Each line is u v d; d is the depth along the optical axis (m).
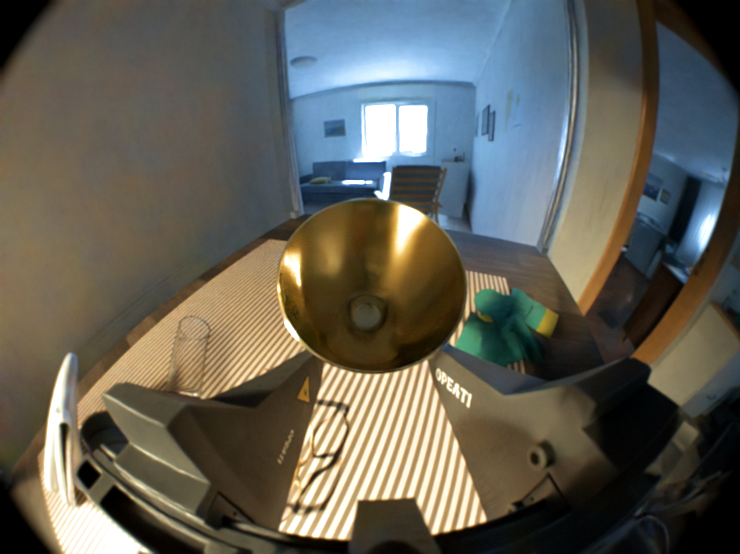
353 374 0.289
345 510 0.141
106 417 0.116
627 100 0.229
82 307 0.259
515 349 0.284
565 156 0.405
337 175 4.421
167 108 0.363
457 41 1.380
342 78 2.912
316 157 4.687
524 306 0.362
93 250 0.283
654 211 2.314
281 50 0.494
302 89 3.316
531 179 0.884
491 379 0.050
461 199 3.311
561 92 0.454
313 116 4.100
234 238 0.776
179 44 0.275
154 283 0.482
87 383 0.188
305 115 4.134
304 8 0.875
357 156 4.363
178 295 0.451
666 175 1.685
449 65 2.102
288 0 0.354
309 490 0.158
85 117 0.154
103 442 0.090
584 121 0.371
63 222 0.188
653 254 1.457
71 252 0.222
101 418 0.108
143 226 0.419
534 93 0.694
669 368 0.429
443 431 0.211
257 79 0.615
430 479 0.164
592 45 0.192
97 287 0.303
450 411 0.068
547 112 0.609
